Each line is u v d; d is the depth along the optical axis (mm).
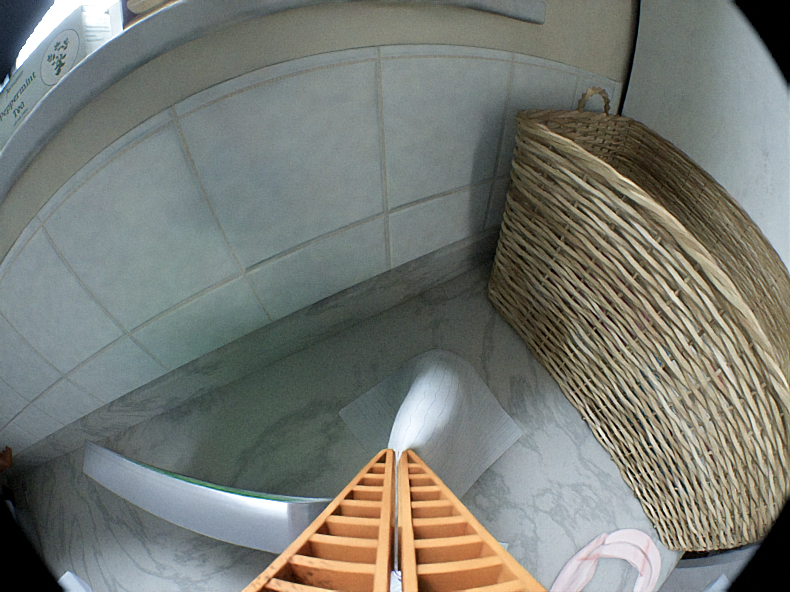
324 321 330
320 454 269
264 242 232
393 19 150
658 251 132
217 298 241
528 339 331
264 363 325
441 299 392
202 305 235
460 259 387
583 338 235
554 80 247
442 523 57
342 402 307
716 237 236
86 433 201
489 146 283
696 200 258
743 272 193
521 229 262
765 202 120
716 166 201
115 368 204
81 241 119
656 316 148
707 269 95
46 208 79
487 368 327
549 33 199
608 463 232
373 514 67
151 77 95
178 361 258
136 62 71
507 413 291
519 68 219
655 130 290
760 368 56
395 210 286
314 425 289
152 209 152
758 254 154
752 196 145
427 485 85
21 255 70
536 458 254
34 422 118
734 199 180
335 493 243
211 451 259
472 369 297
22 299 82
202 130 140
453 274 404
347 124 197
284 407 301
